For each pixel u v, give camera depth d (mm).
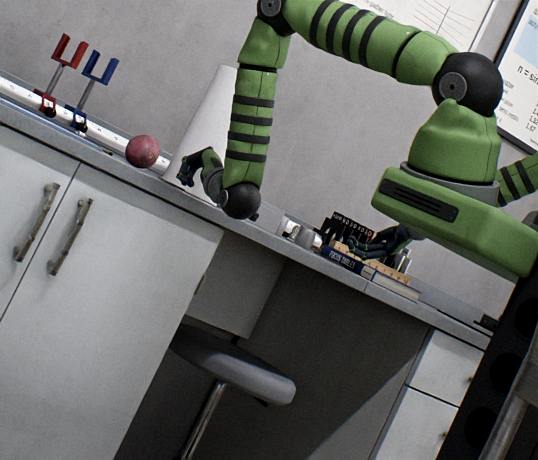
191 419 3649
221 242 3522
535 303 2124
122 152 3327
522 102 4173
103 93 3297
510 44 4093
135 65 3336
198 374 3634
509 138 4159
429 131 2234
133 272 2665
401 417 3192
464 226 2107
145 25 3331
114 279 2642
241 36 3508
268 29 2464
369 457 3183
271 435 3427
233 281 3570
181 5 3382
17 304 2525
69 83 3237
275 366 3521
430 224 2160
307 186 3735
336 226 3558
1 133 2439
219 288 3547
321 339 3447
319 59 3676
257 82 2476
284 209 3702
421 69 2267
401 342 3257
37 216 2515
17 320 2531
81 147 2519
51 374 2598
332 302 3475
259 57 2471
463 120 2216
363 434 3219
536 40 4157
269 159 3639
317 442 3309
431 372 3224
